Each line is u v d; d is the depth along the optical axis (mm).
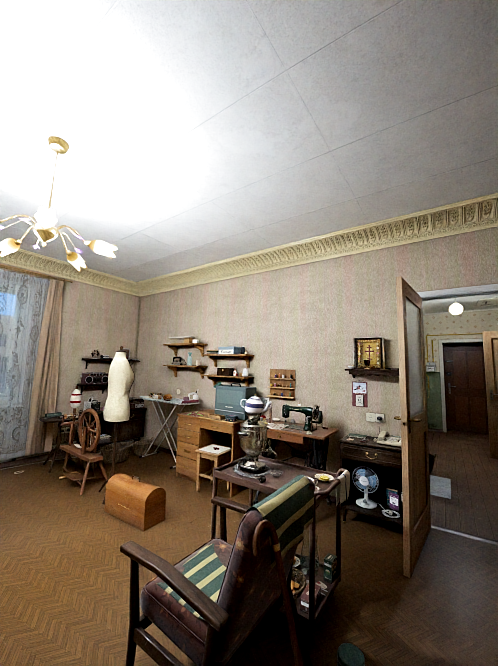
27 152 1877
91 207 2559
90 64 1302
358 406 2857
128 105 1522
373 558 2002
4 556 1877
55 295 3912
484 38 1137
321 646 1334
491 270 2363
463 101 1429
